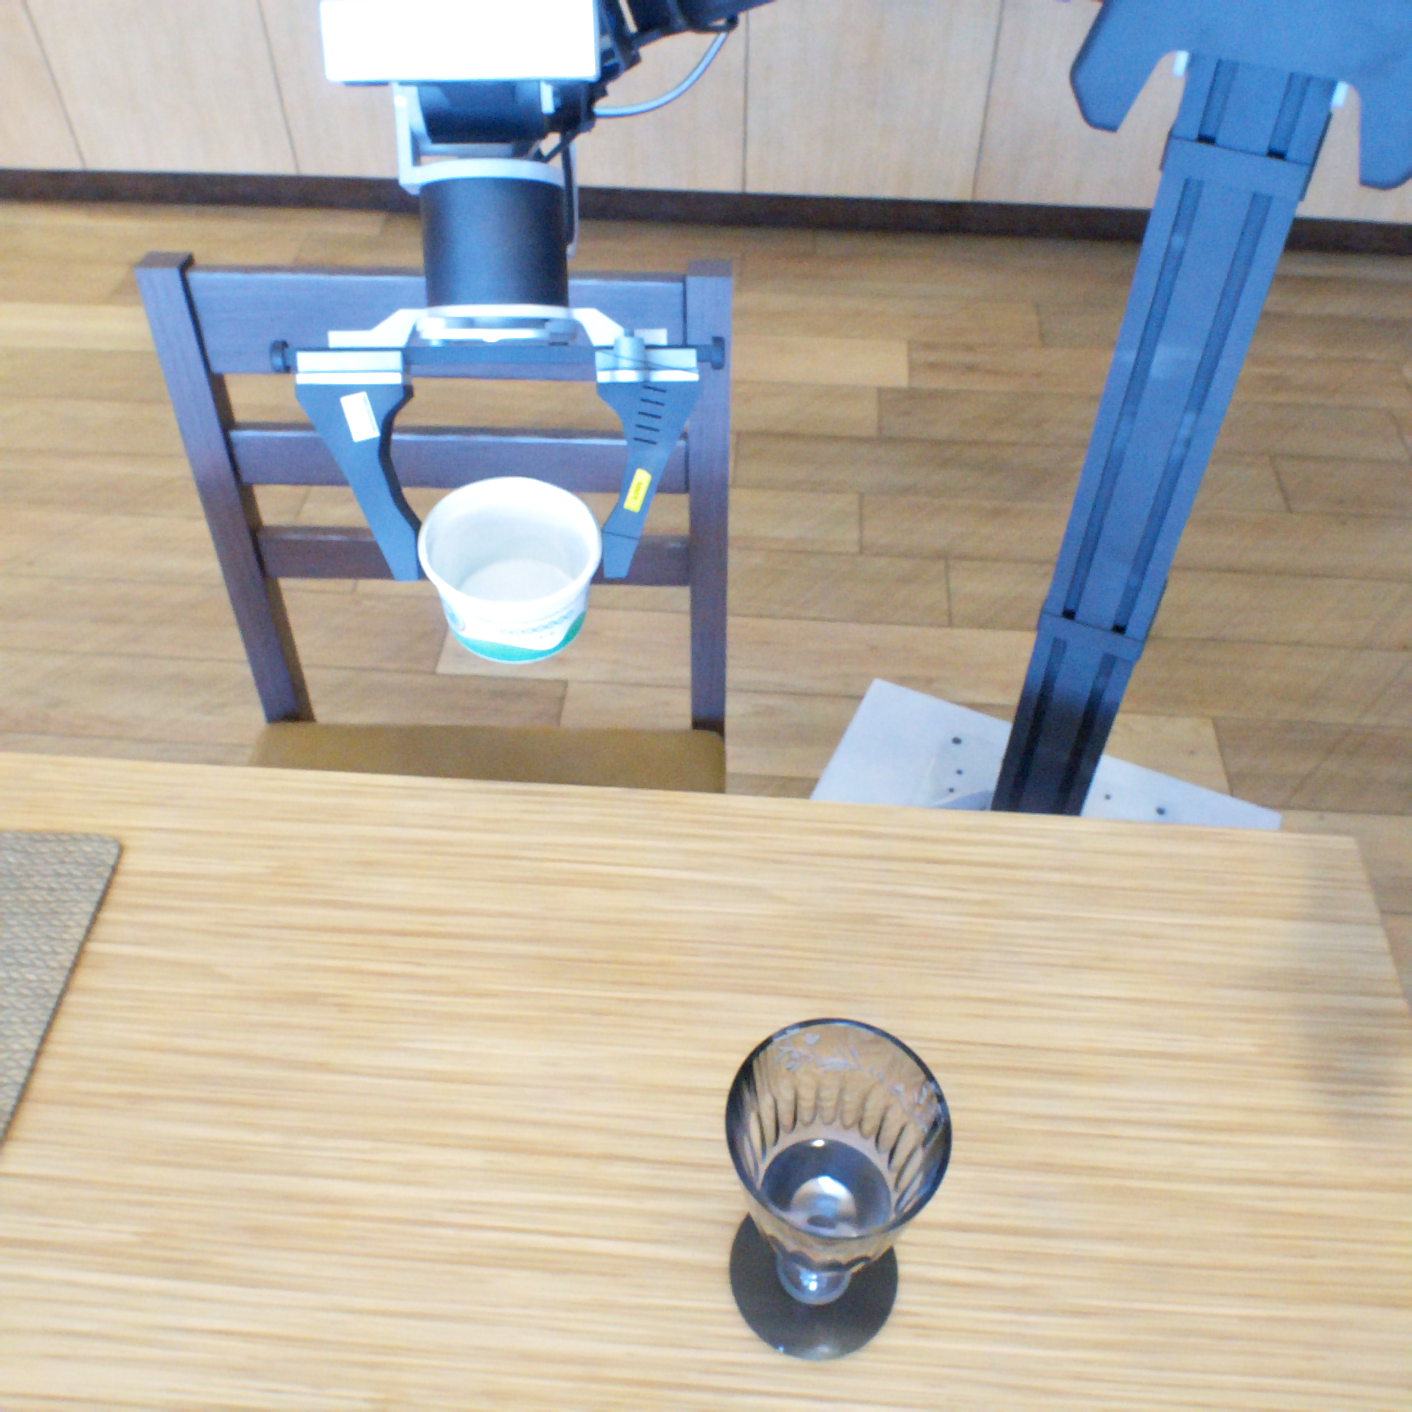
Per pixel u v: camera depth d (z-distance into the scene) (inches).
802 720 69.78
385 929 26.34
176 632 73.90
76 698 70.39
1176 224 23.34
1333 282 101.56
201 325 36.87
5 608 75.13
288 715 46.21
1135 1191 22.86
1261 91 20.90
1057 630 30.48
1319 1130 23.64
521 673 71.98
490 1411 20.36
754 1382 20.70
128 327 95.58
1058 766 33.74
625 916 26.58
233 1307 21.36
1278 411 89.60
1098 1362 20.94
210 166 102.45
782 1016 25.07
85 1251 21.93
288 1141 23.32
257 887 27.01
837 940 26.24
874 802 42.43
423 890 26.98
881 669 72.47
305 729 45.09
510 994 25.35
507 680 71.63
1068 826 28.28
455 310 19.08
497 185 18.59
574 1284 21.70
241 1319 21.24
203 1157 23.10
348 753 44.35
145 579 76.90
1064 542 28.75
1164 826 28.31
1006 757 34.37
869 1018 25.07
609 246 104.31
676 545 41.51
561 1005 25.19
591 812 28.40
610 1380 20.70
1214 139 22.06
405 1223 22.35
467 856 27.58
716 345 20.13
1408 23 18.55
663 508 82.02
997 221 105.00
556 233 19.35
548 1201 22.63
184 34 94.76
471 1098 23.90
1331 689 71.72
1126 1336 21.21
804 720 69.78
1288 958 26.10
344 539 41.58
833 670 72.38
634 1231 22.30
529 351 20.03
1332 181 97.14
